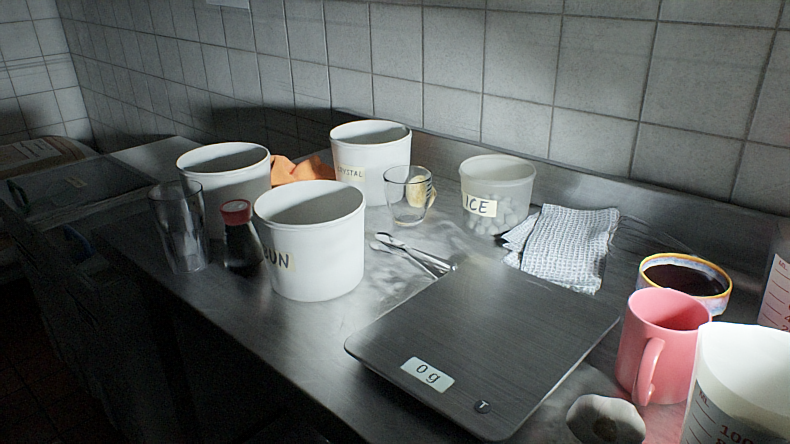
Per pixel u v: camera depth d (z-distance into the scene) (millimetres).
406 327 691
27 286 2476
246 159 1038
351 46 1276
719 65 783
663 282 751
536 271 822
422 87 1172
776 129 763
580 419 529
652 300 628
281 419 1483
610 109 912
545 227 924
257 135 1689
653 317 638
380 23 1190
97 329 1266
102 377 1458
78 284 1199
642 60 851
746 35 749
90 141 2736
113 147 2596
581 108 946
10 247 2203
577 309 715
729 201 836
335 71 1343
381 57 1223
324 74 1375
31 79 2478
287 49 1442
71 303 1368
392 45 1189
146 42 1983
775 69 740
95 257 1419
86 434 1712
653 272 743
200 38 1719
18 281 2516
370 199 1053
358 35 1248
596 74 908
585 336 667
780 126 758
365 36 1234
